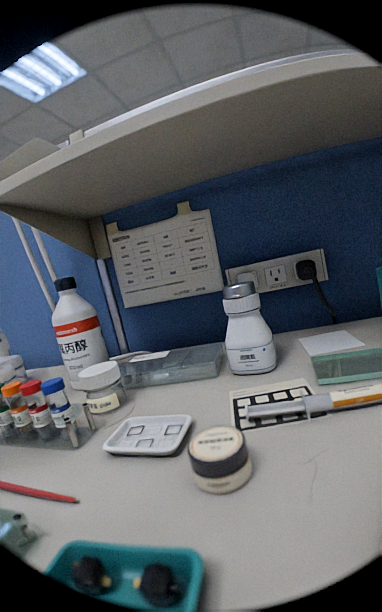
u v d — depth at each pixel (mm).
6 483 184
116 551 109
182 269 496
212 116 253
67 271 560
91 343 385
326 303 361
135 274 520
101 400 287
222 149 338
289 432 194
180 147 307
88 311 388
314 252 410
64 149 272
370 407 196
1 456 237
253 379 298
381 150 385
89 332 384
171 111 239
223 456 150
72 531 140
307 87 225
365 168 397
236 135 305
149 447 208
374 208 406
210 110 241
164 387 333
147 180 389
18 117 2111
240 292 303
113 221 515
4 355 511
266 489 147
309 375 276
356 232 419
